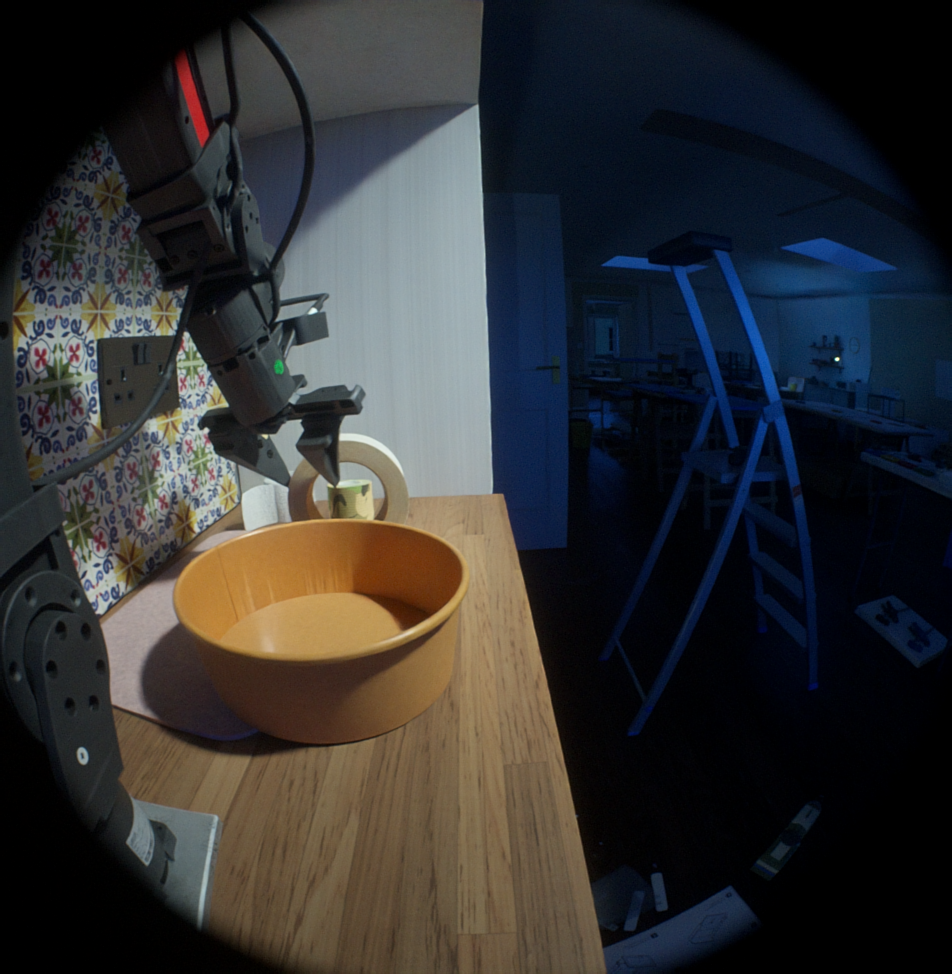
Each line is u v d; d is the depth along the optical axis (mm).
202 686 250
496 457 2638
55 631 88
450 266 583
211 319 280
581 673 1656
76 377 292
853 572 2077
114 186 280
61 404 275
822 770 931
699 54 1061
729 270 1020
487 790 192
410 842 160
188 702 232
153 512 428
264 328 323
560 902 126
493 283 2399
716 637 1765
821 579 2078
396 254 576
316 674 200
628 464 4591
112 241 307
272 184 538
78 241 255
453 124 524
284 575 351
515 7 942
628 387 4295
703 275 6375
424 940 109
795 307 6998
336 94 441
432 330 604
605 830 955
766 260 4611
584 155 2412
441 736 231
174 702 229
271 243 563
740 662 1572
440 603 330
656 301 7642
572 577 2429
